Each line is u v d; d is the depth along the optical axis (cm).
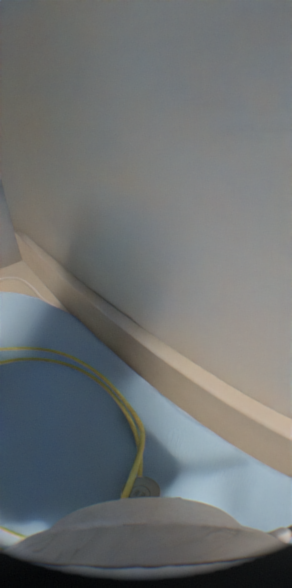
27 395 18.8
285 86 9.0
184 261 18.5
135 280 24.8
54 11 19.8
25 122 35.1
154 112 15.7
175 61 12.8
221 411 17.8
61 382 20.5
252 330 15.3
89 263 32.3
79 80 20.7
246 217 13.3
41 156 33.7
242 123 11.5
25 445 14.0
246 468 11.4
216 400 17.8
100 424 16.4
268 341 14.5
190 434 15.1
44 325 28.2
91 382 20.6
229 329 17.0
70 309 41.0
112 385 19.8
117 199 22.5
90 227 28.5
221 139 12.8
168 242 19.1
